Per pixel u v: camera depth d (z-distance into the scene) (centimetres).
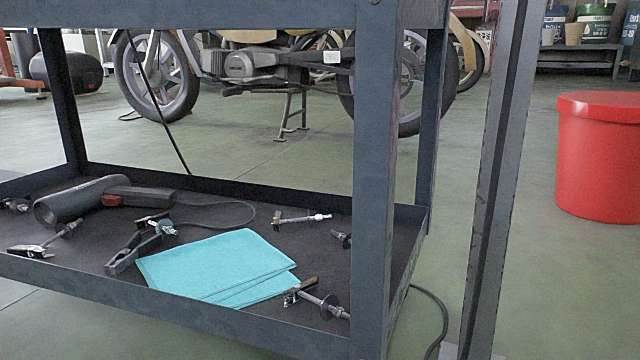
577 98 103.9
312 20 32.1
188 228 71.0
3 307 73.5
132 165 149.8
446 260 87.1
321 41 329.9
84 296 53.3
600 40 407.0
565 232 99.2
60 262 61.0
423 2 41.2
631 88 333.3
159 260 60.3
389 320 44.3
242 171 143.0
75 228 71.4
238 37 180.9
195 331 66.9
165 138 187.5
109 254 63.0
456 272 82.8
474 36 292.8
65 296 76.2
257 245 63.9
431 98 65.0
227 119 228.0
